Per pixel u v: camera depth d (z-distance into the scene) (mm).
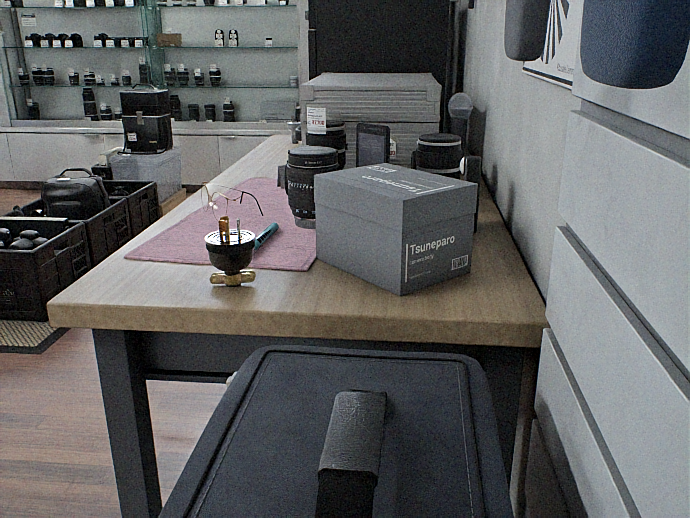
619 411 375
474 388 496
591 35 199
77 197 2854
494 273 752
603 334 409
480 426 448
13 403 1919
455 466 403
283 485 387
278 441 427
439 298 682
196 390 1986
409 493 378
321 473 341
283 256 804
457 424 448
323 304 667
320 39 1759
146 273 755
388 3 1710
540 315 640
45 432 1779
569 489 478
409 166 1287
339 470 339
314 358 544
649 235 337
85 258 2730
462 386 498
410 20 1719
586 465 437
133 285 719
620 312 380
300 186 885
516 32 349
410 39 1736
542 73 708
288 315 650
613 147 401
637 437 345
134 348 740
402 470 399
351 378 511
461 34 1932
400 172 775
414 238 675
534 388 728
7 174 4488
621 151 385
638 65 169
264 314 652
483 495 379
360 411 390
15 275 2387
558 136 650
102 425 1810
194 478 396
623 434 367
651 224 335
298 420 450
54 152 4396
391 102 1246
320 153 873
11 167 4467
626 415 363
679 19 161
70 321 678
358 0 1714
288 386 496
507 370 680
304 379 507
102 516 1469
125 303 671
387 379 509
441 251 710
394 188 695
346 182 725
